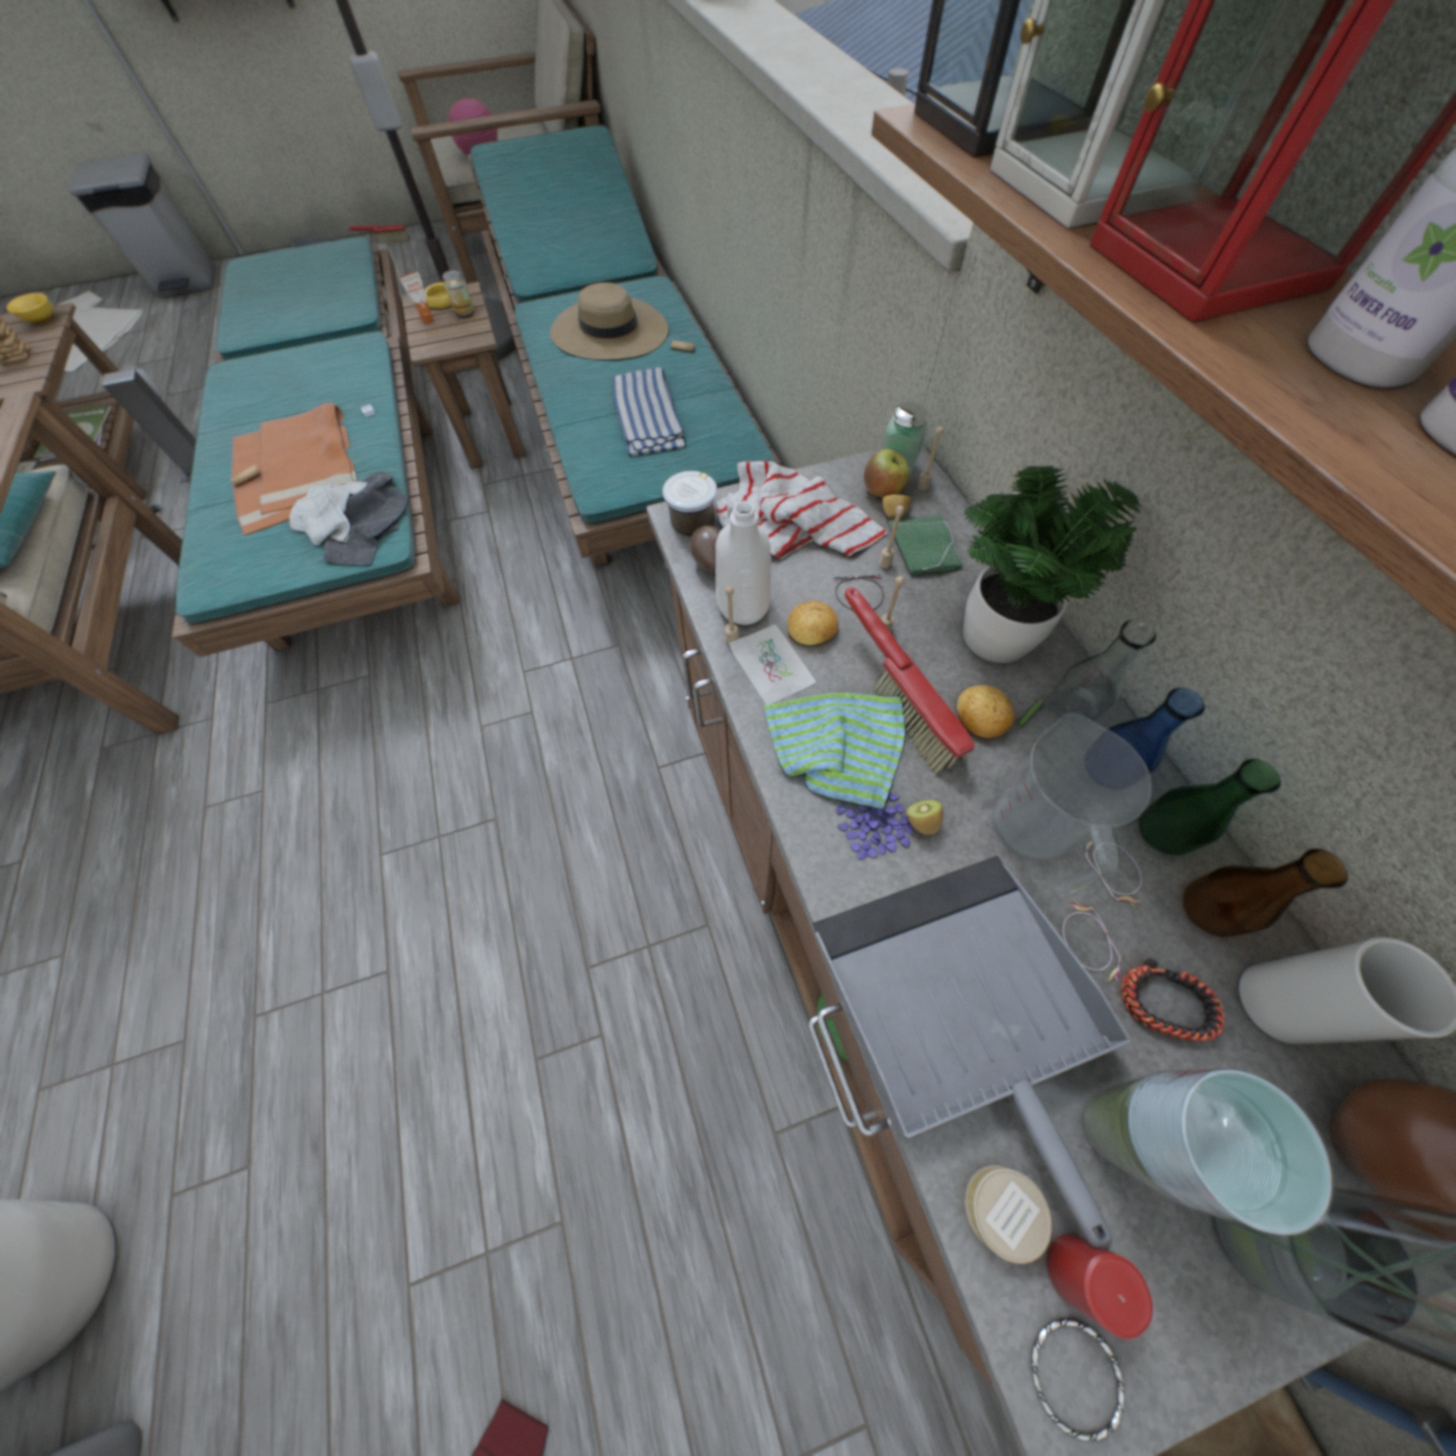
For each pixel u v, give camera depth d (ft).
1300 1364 1.713
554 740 5.741
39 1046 4.563
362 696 6.027
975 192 1.880
